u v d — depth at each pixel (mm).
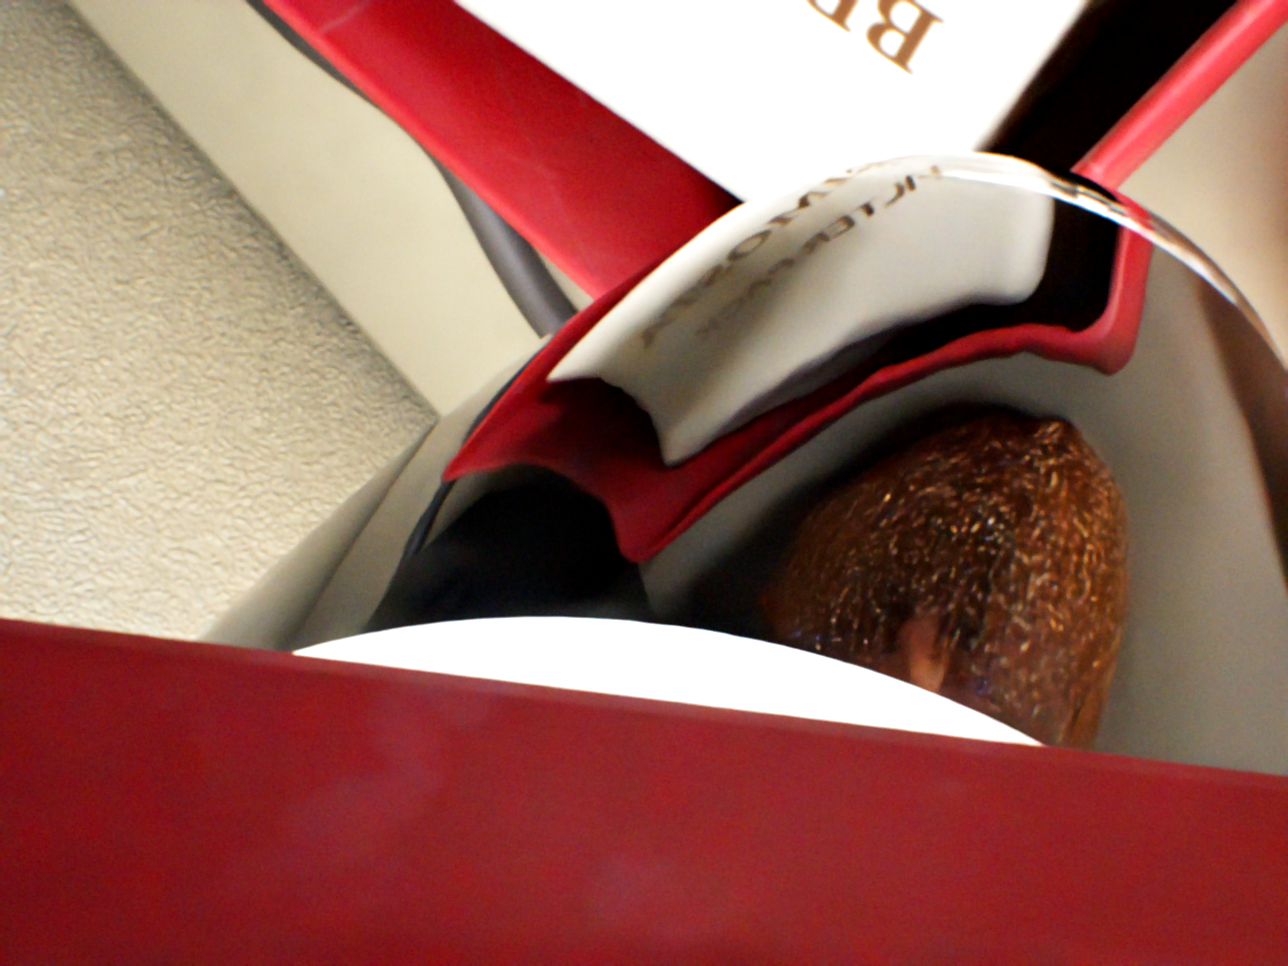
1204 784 74
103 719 67
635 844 64
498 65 352
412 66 343
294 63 440
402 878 60
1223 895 65
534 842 63
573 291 436
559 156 347
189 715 69
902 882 63
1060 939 61
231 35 443
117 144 455
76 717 67
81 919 55
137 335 439
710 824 66
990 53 306
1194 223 381
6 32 452
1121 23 340
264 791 64
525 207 338
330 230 453
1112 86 373
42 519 411
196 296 450
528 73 354
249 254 461
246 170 455
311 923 56
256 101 447
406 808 64
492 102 347
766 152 325
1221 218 379
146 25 450
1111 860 67
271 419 447
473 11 338
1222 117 371
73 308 434
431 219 442
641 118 332
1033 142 383
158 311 444
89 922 55
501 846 62
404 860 61
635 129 358
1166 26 366
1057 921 62
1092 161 299
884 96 315
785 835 65
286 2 339
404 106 338
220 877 58
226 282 455
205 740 67
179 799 63
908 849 66
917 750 73
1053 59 309
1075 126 379
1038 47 306
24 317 427
